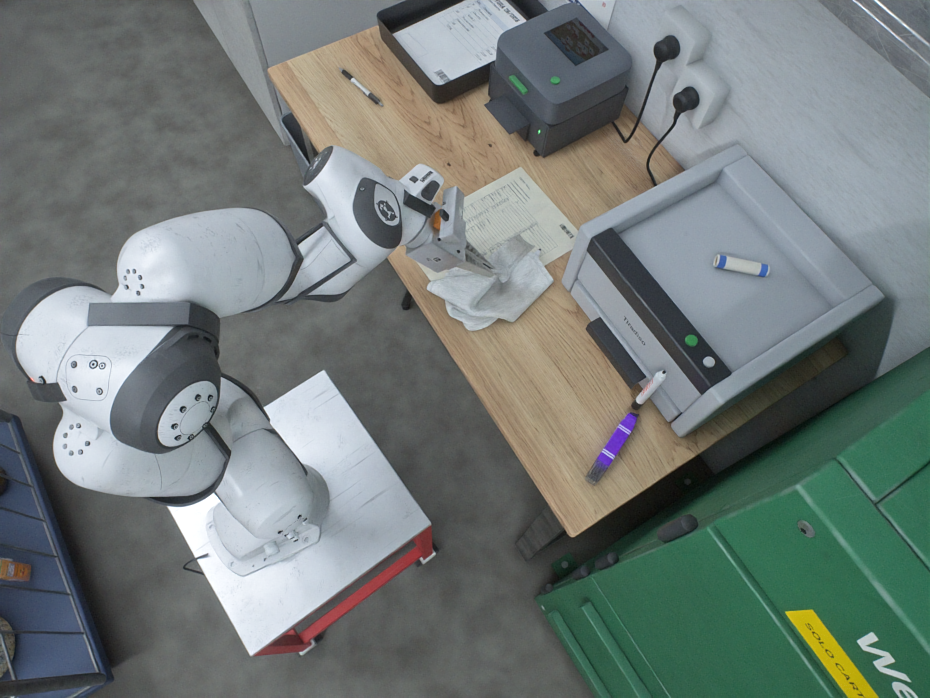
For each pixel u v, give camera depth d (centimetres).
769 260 107.2
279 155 224.8
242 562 116.3
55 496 175.2
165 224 61.8
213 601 166.2
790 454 75.4
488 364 114.6
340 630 164.5
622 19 129.3
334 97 138.4
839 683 53.2
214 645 162.0
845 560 44.7
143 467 65.8
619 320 108.9
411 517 121.6
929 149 88.9
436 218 102.1
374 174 93.8
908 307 103.7
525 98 127.2
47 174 218.0
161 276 59.2
